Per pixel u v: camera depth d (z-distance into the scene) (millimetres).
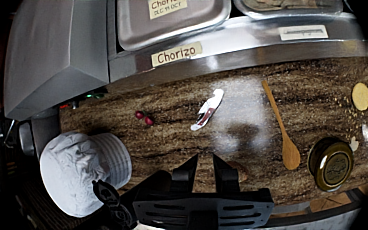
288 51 231
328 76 329
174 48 246
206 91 453
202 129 466
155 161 526
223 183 195
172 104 490
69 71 230
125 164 534
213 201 163
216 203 163
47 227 1154
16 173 1380
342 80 311
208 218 160
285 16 171
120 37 253
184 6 220
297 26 179
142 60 267
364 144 289
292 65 366
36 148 648
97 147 465
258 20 199
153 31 241
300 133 373
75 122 656
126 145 561
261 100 405
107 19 289
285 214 1174
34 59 268
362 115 290
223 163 237
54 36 231
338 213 318
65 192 341
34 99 313
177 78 374
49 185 359
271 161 406
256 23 201
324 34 164
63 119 692
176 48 245
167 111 497
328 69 326
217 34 222
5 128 932
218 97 427
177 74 331
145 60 265
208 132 461
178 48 244
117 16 254
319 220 338
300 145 375
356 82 291
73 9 212
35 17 276
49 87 270
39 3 272
